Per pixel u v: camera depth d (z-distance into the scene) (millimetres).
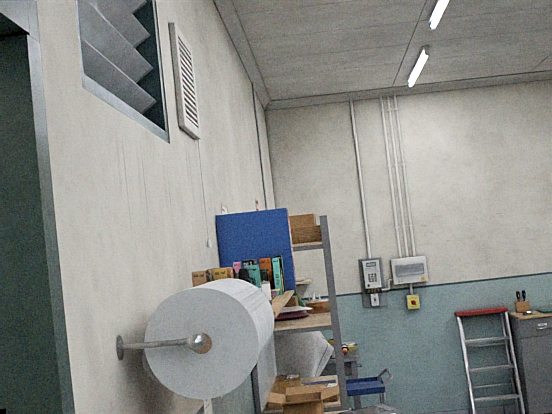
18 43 1289
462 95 7473
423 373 7350
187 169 2740
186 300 1652
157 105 2447
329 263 3920
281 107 7547
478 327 7346
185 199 2630
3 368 1261
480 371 7051
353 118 7492
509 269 7361
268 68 6172
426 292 7390
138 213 1937
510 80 7439
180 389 1642
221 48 4326
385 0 4715
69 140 1455
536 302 7330
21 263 1268
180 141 2663
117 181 1770
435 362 7350
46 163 1316
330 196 7487
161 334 1651
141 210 1973
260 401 3900
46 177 1308
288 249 3252
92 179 1576
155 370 1647
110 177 1714
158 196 2199
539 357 6913
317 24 5086
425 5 4899
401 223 7438
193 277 2240
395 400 7350
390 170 7447
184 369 1644
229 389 1637
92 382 1422
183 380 1643
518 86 7450
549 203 7374
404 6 4877
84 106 1577
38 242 1269
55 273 1298
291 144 7534
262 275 2970
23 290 1266
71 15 1554
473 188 7420
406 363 7364
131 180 1904
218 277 2288
